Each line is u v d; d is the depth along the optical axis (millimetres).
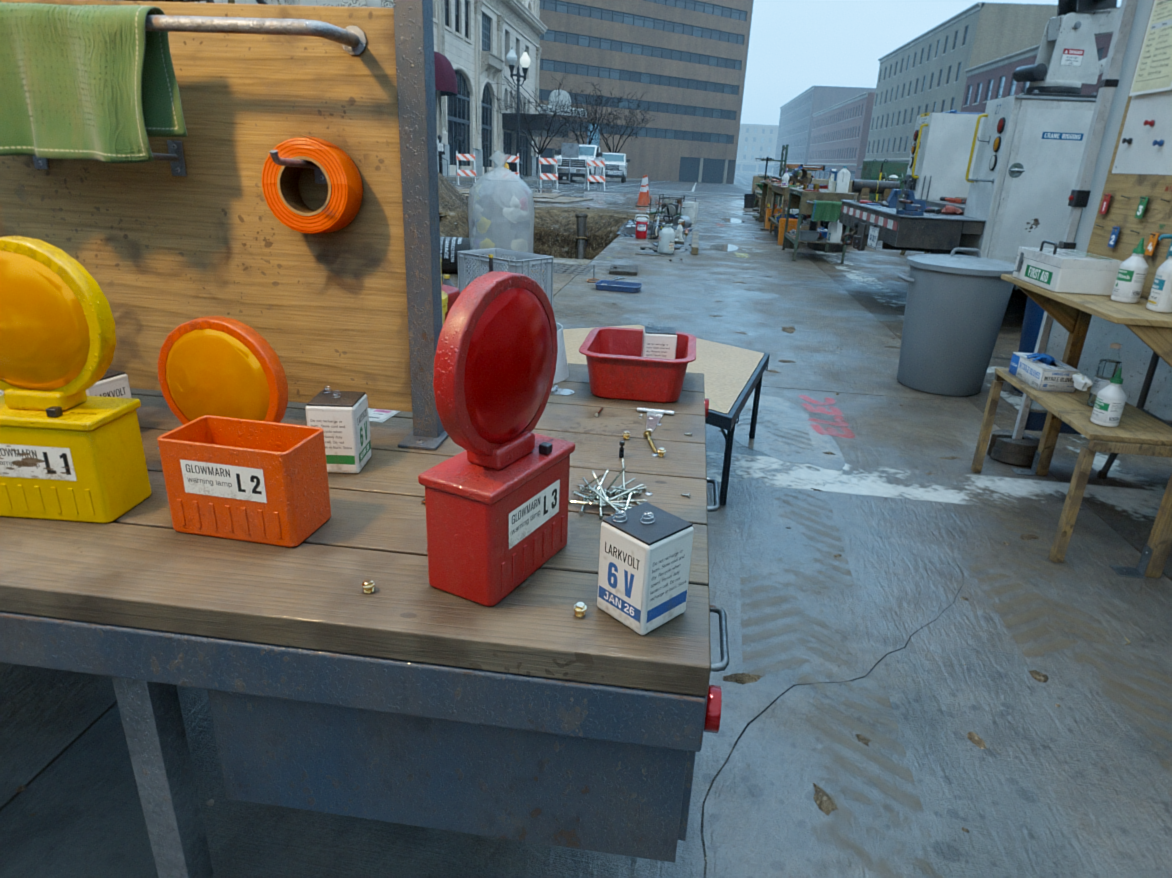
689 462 1118
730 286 6927
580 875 1186
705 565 835
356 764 821
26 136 970
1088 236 2738
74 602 734
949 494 2664
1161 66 2243
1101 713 1604
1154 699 1653
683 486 1035
